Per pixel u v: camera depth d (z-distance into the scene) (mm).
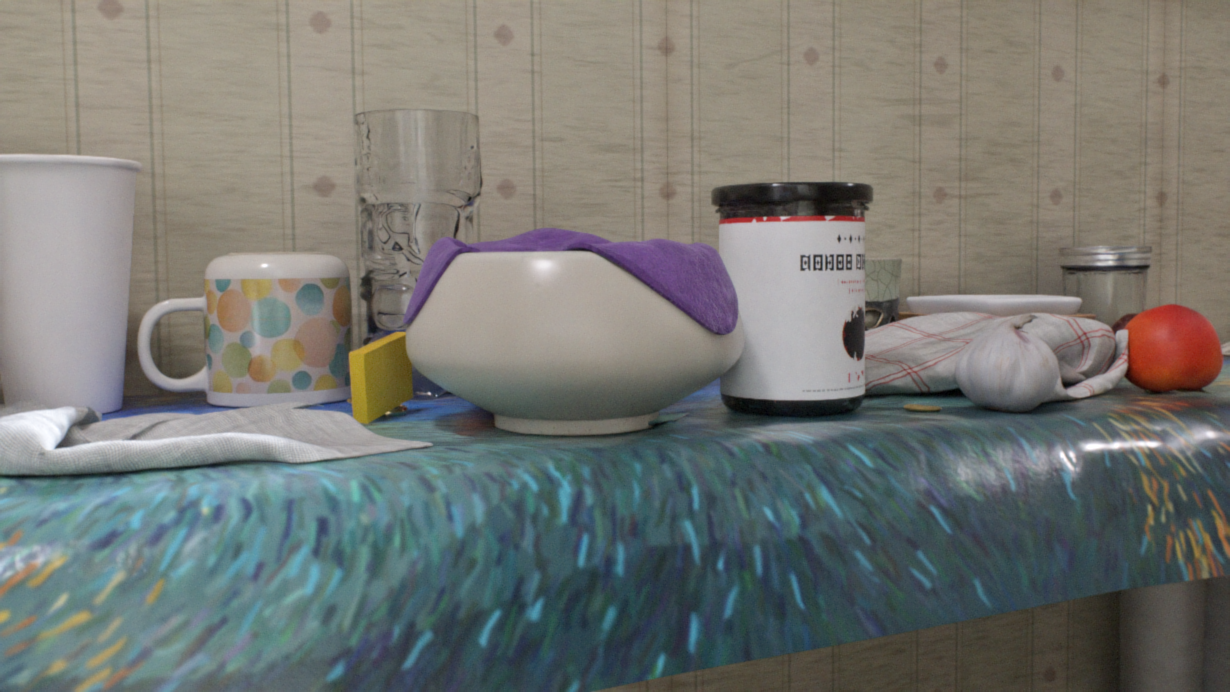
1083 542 523
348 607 403
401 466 453
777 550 472
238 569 397
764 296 590
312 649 393
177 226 752
